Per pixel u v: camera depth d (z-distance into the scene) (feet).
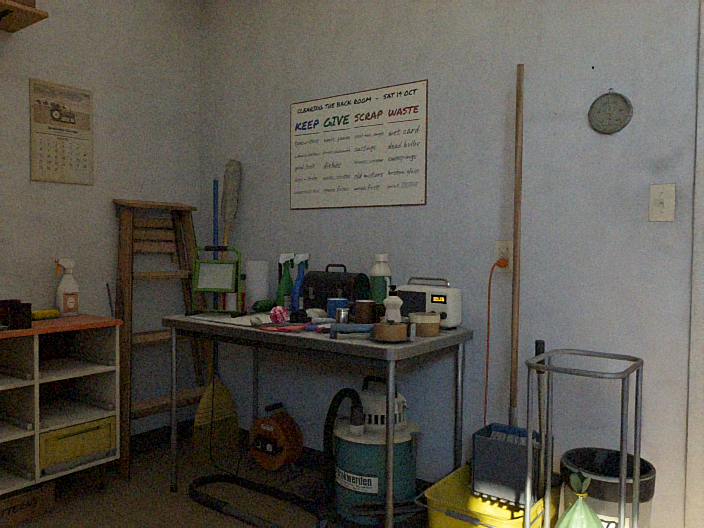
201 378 10.296
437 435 7.824
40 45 8.330
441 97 7.679
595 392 6.611
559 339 6.837
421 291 7.375
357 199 8.496
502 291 7.239
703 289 5.918
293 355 9.337
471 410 7.522
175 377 8.226
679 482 6.131
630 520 5.664
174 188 10.185
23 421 7.385
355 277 7.945
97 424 7.932
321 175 8.887
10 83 8.030
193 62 10.424
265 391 9.728
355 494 6.812
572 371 4.766
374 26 8.280
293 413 9.365
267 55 9.533
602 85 6.496
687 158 6.023
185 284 10.161
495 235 7.277
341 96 8.628
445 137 7.657
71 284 8.430
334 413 7.016
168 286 10.146
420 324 6.672
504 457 6.319
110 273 9.282
